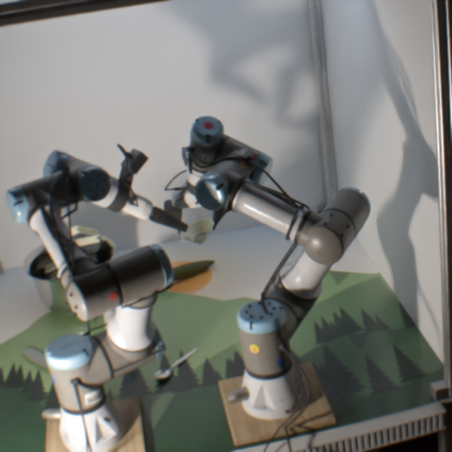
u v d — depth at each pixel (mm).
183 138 2125
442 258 1399
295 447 1369
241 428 1399
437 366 1572
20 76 1948
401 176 1661
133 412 1450
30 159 2011
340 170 2197
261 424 1409
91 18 1967
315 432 1402
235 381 1541
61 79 1983
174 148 2124
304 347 1671
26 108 1974
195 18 2049
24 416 1454
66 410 1326
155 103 2076
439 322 1562
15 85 1950
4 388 1543
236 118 2155
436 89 1305
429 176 1491
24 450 1353
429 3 1270
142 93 2059
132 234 2152
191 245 2160
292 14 2124
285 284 1484
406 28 1487
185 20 2043
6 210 2025
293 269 1490
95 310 1179
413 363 1589
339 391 1518
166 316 1816
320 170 2269
